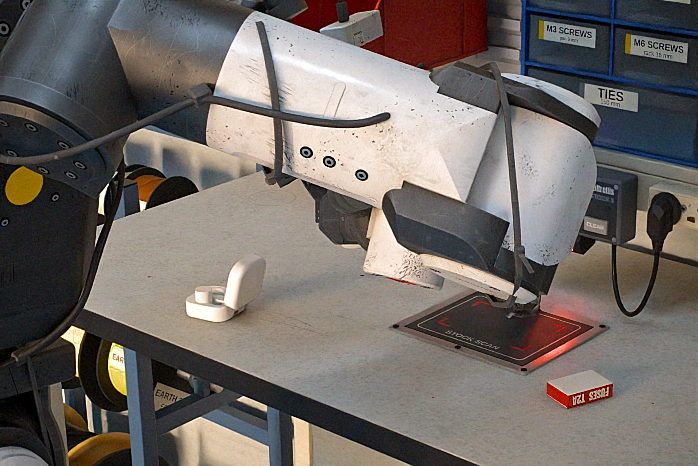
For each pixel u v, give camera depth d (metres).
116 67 0.929
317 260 1.884
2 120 0.921
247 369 1.597
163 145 2.511
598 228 1.680
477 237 0.917
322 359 1.615
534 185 0.940
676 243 1.883
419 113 0.912
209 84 0.924
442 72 0.927
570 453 1.412
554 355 1.604
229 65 0.922
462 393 1.533
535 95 0.926
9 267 1.108
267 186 2.156
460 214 0.916
